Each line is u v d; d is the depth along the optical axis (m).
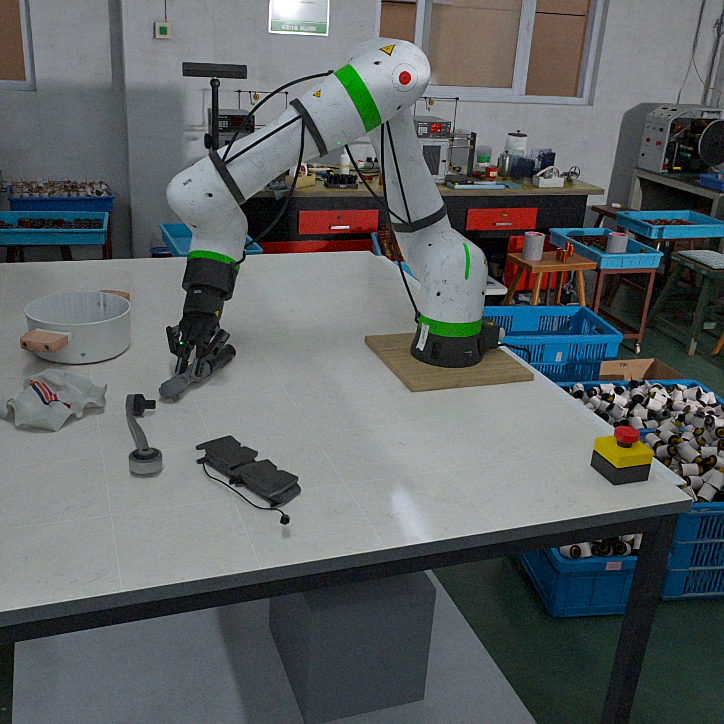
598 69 5.843
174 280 2.210
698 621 2.450
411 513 1.233
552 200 4.686
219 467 1.303
